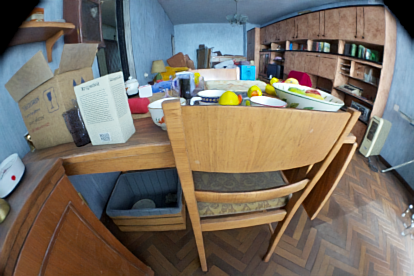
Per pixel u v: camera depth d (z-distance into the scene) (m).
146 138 0.316
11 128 0.248
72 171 0.376
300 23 2.036
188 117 0.210
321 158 0.312
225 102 0.298
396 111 1.018
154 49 2.343
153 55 2.319
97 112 0.259
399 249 0.501
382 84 0.998
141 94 0.654
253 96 0.347
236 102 0.303
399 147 1.069
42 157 0.289
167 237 0.891
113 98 0.248
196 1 2.380
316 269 0.649
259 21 3.906
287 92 0.335
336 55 1.577
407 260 0.386
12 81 0.144
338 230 0.820
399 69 0.727
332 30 1.389
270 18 3.370
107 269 0.321
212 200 0.387
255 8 2.710
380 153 1.443
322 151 0.285
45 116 0.277
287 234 0.869
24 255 0.093
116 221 0.822
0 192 0.101
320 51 1.866
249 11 3.009
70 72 0.271
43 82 0.212
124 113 0.294
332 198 1.055
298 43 2.769
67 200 0.239
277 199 0.527
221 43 5.083
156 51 2.494
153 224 0.868
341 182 1.191
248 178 0.618
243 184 0.592
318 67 2.083
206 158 0.272
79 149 0.301
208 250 0.825
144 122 0.395
